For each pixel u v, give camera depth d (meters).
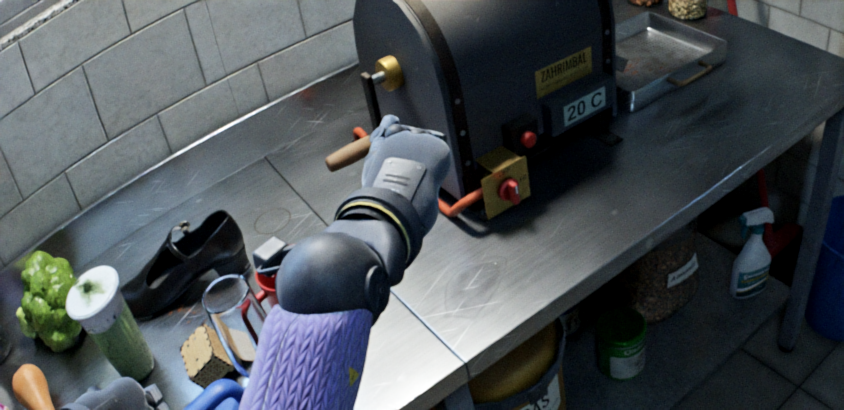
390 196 0.465
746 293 1.791
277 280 0.400
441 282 0.915
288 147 1.170
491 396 1.207
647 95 1.221
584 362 1.661
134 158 0.963
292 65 1.125
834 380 1.839
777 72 1.332
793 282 1.760
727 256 1.929
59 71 0.782
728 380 1.854
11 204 0.786
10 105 0.725
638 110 1.227
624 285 1.672
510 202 0.996
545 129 1.039
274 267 0.456
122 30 0.848
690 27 1.386
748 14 1.970
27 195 0.809
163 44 0.919
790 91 1.277
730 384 1.843
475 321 0.863
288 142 1.176
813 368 1.873
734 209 2.393
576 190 1.058
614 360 1.568
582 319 1.764
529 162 1.115
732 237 2.285
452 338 0.843
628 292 1.683
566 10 0.975
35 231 0.844
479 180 1.003
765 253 1.738
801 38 1.878
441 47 0.858
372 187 0.469
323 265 0.390
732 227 2.323
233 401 0.718
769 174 2.230
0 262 0.795
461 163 0.955
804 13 1.828
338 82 1.198
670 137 1.162
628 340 1.531
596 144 1.149
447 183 0.998
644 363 1.635
